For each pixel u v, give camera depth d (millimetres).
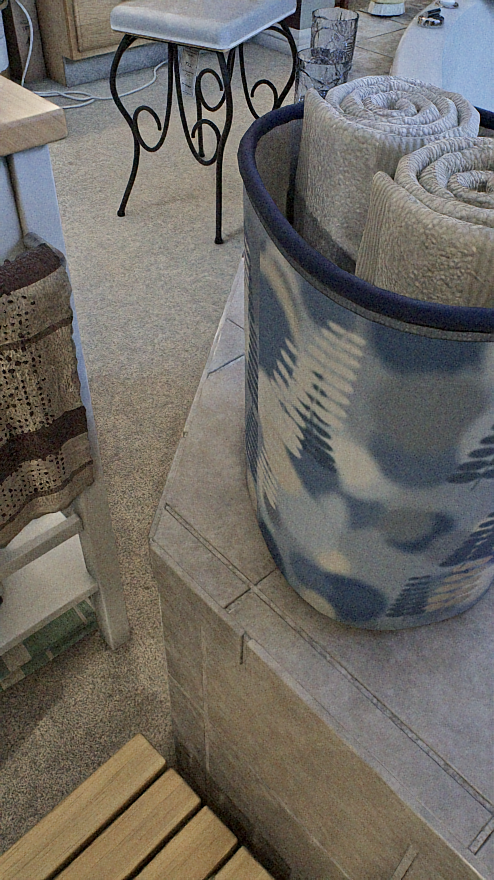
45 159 538
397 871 492
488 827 409
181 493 581
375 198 346
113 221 1908
